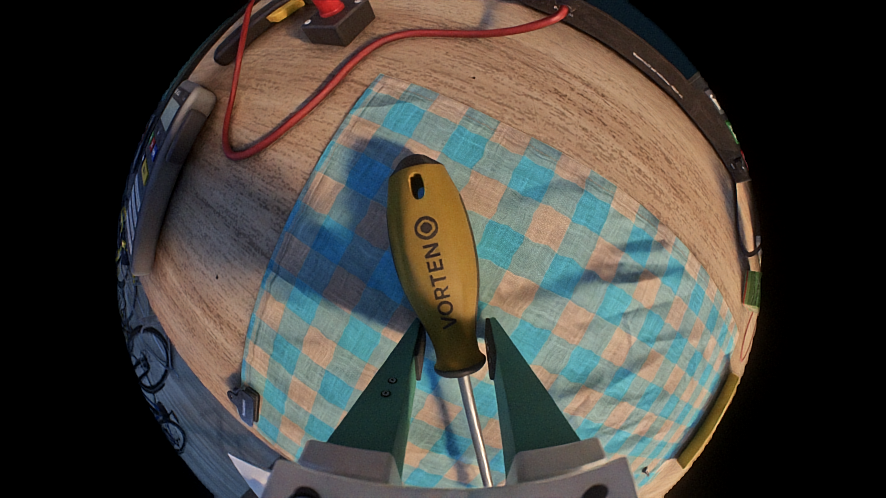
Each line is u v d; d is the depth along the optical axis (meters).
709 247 0.144
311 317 0.161
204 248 0.169
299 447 0.167
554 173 0.151
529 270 0.154
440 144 0.155
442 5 0.152
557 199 0.151
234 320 0.168
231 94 0.154
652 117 0.145
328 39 0.147
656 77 0.128
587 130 0.150
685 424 0.146
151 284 0.179
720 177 0.139
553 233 0.152
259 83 0.163
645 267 0.148
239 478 1.207
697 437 0.128
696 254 0.146
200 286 0.170
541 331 0.154
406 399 0.098
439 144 0.155
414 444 0.161
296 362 0.164
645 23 0.070
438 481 0.161
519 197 0.153
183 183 0.171
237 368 0.170
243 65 0.165
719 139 0.112
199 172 0.169
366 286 0.159
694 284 0.145
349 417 0.082
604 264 0.151
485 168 0.154
